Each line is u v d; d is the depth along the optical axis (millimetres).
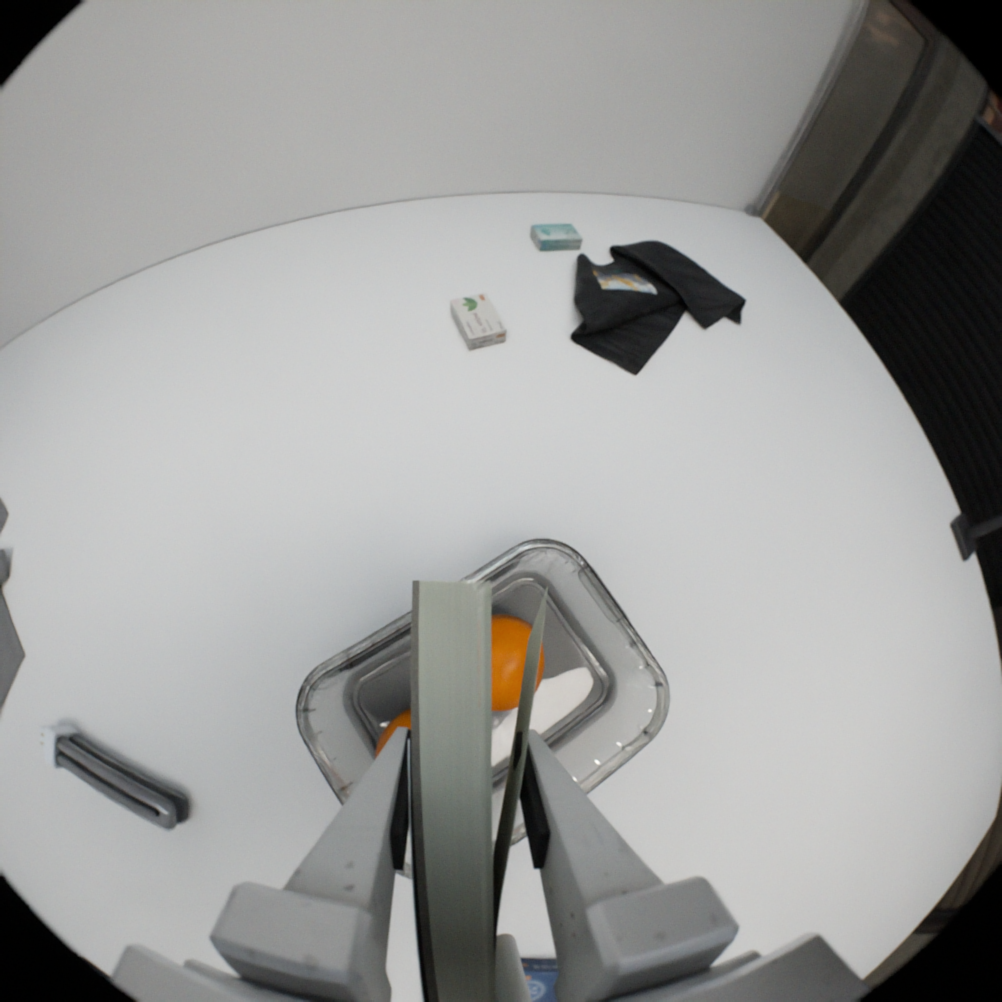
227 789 190
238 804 186
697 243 495
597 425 334
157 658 219
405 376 338
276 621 245
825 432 366
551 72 336
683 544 296
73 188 234
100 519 254
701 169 500
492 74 329
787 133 423
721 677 253
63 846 116
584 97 374
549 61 322
